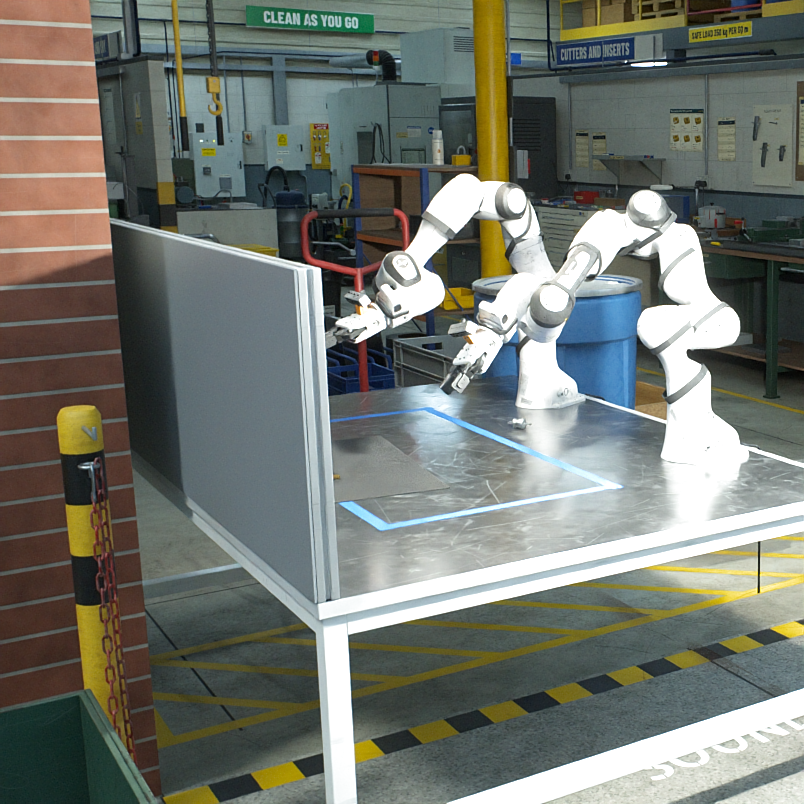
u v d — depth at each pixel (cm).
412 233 741.6
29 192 259.6
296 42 1668.8
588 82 1010.7
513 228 369.1
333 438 343.9
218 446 261.2
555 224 941.8
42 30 256.2
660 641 388.6
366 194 785.1
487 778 305.1
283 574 234.7
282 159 1668.7
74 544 242.4
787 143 820.4
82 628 245.9
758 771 309.0
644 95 949.0
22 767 230.1
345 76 1713.9
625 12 1779.7
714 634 394.2
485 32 672.9
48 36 257.0
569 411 379.0
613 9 1797.5
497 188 357.2
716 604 419.4
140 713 290.2
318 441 218.3
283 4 1653.2
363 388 498.2
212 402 261.0
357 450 329.8
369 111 1324.3
